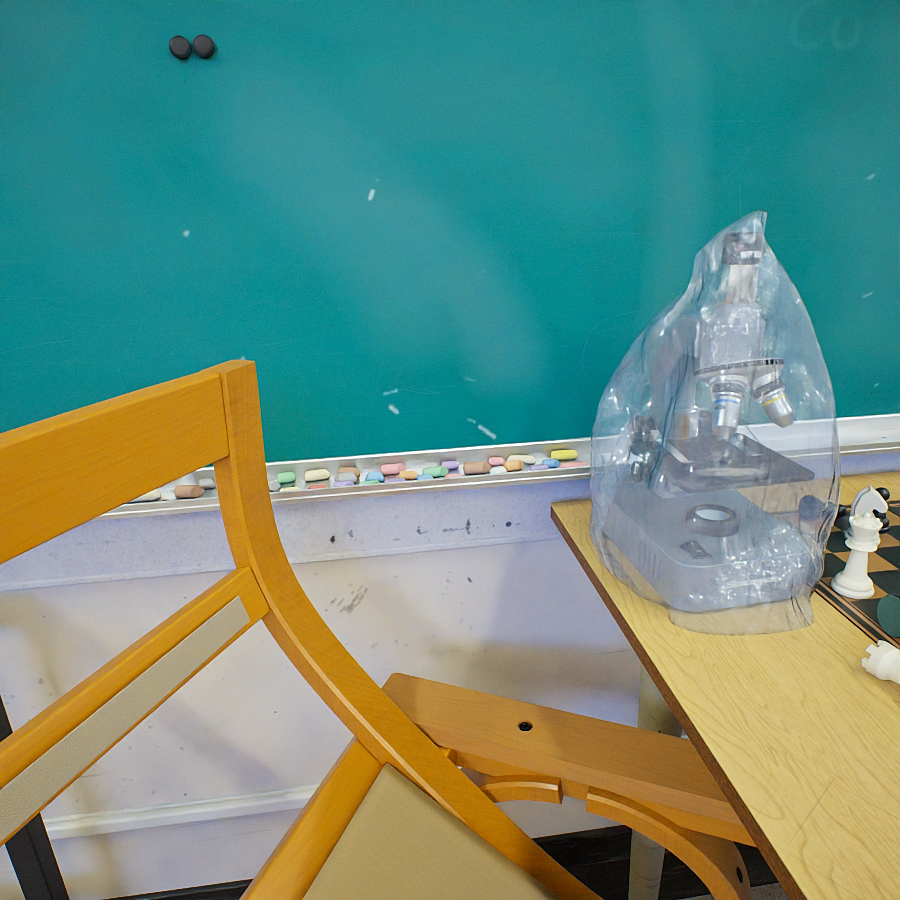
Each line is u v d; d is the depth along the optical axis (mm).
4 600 765
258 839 935
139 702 466
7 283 642
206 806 889
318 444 739
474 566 832
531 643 883
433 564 823
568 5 626
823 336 776
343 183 653
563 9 627
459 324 715
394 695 686
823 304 763
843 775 393
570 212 691
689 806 566
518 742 621
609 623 889
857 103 692
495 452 766
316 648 616
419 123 644
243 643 825
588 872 1026
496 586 846
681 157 687
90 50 588
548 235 696
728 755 410
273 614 601
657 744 613
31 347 665
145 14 584
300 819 542
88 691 448
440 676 882
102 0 577
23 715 819
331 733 890
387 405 735
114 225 638
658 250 716
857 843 351
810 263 744
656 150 681
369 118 636
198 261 659
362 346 709
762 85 673
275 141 632
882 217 737
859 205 729
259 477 593
